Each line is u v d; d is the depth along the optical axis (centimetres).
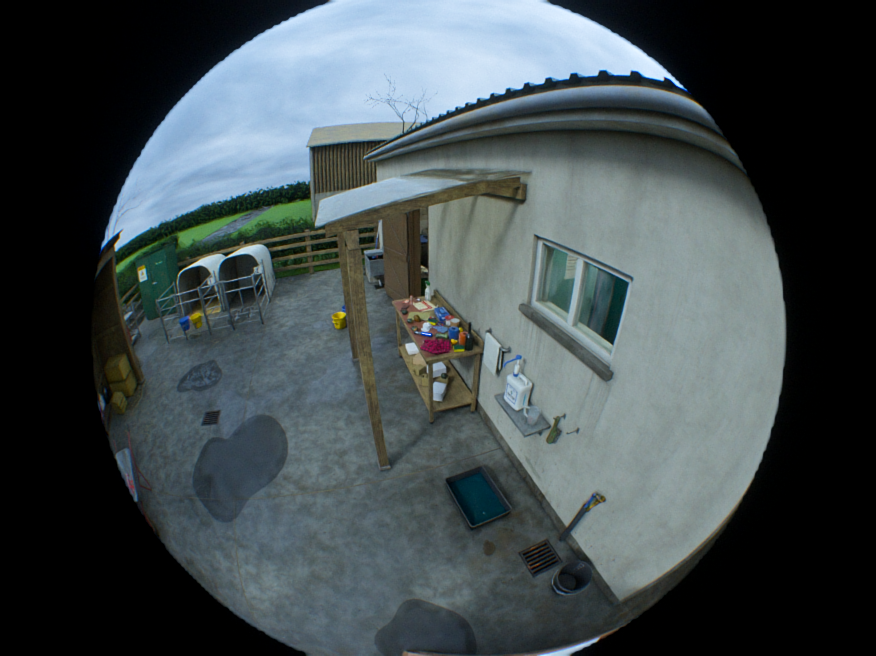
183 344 481.1
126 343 313.2
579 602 146.8
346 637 123.6
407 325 359.6
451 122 216.8
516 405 238.0
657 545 110.8
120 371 288.3
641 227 121.3
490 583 180.4
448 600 167.7
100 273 220.8
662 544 106.8
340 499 251.6
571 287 359.9
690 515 92.4
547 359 218.9
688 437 105.6
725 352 85.0
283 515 225.8
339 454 300.2
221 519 201.1
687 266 100.4
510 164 212.8
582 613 134.1
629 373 145.4
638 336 136.7
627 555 135.0
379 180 720.4
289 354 463.6
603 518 165.4
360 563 195.1
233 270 684.9
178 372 400.0
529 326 235.2
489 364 295.0
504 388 290.0
